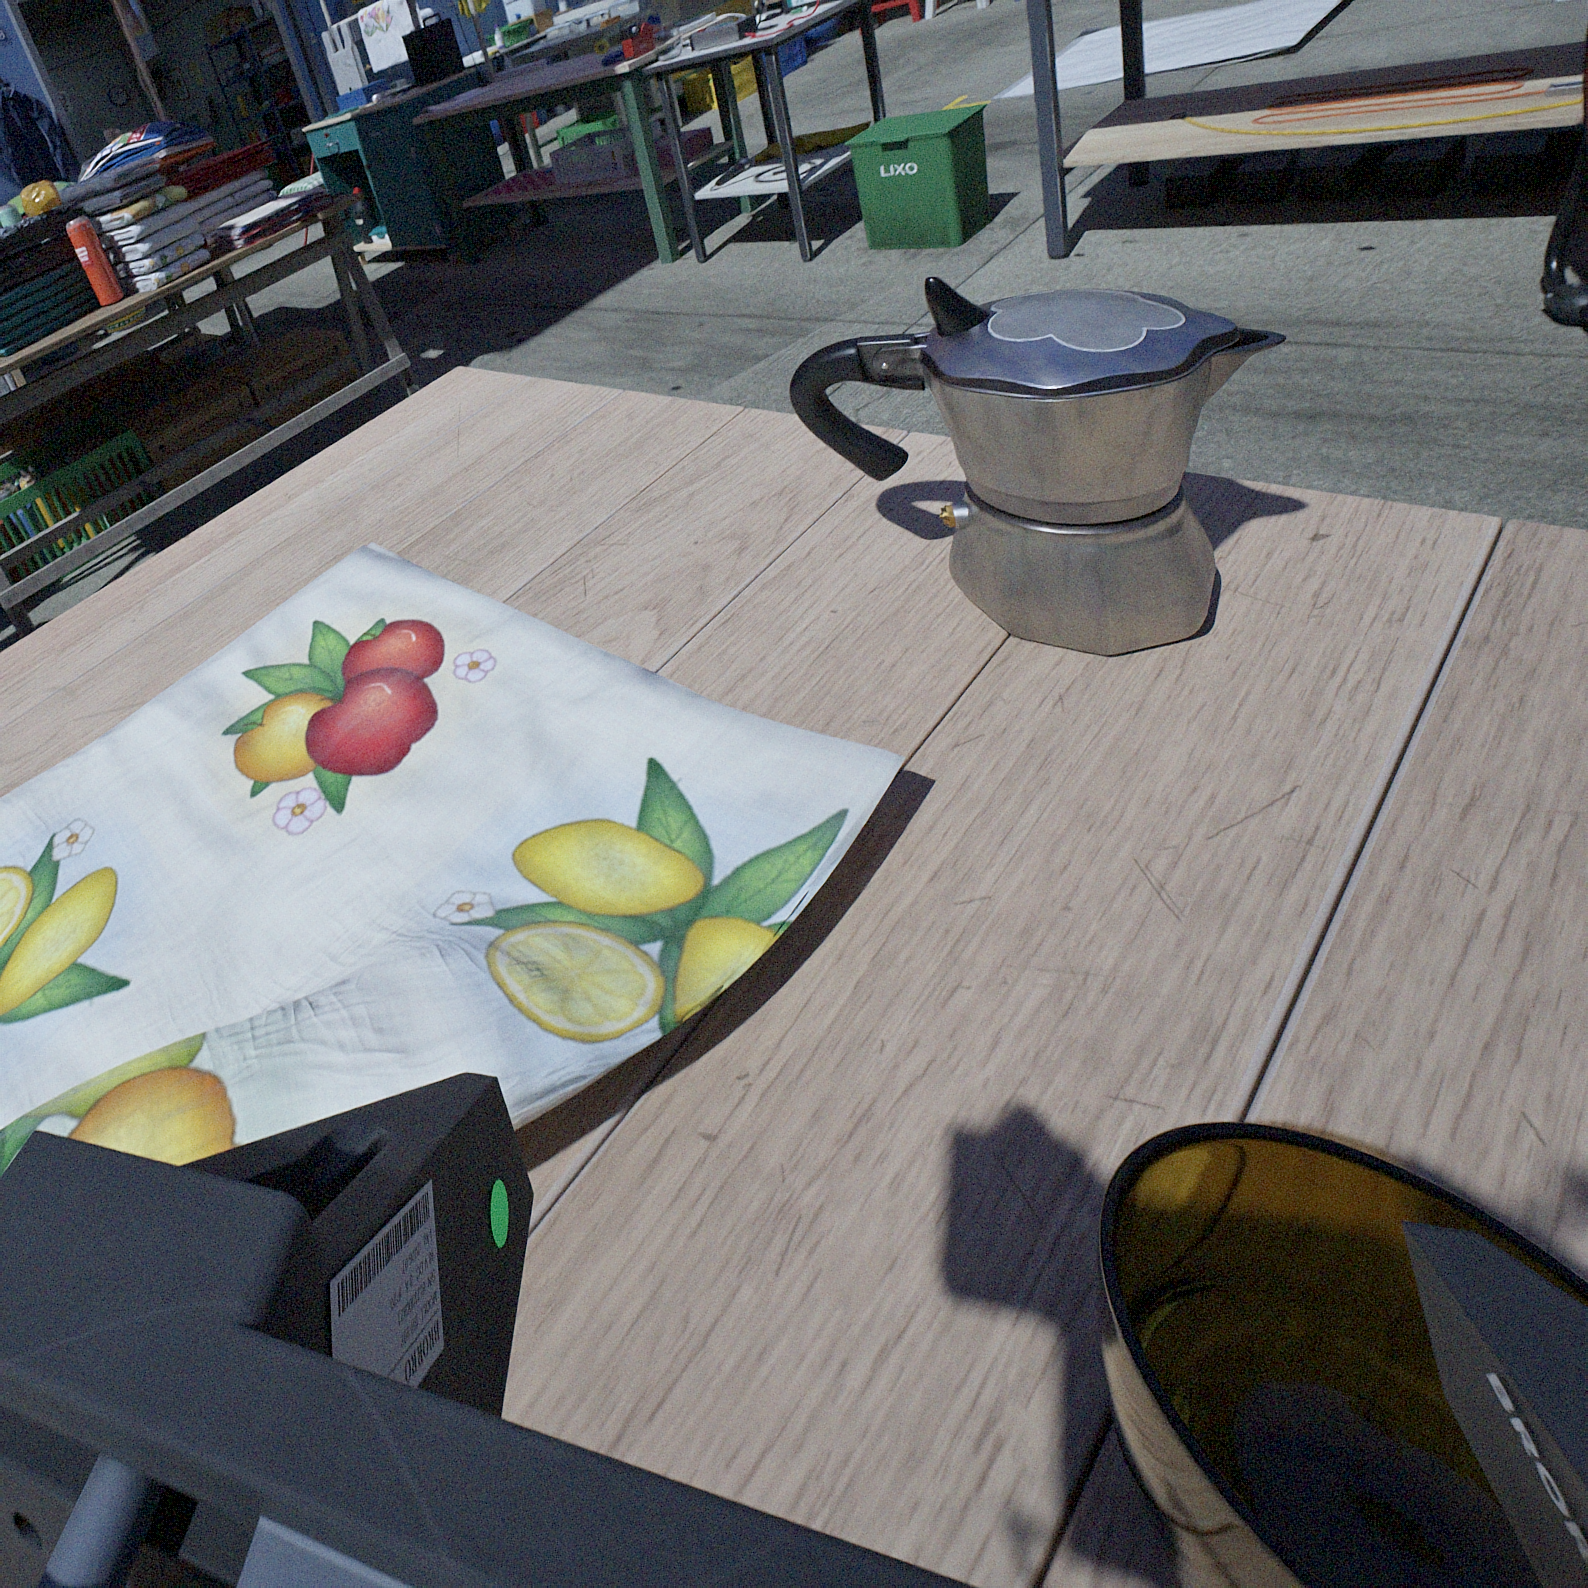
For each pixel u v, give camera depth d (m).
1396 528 0.378
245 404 2.830
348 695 0.515
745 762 0.370
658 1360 0.235
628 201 4.131
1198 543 0.360
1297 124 1.822
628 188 3.198
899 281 2.365
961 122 2.328
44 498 2.519
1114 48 3.559
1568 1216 0.204
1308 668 0.338
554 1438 0.050
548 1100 0.261
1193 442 1.450
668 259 3.139
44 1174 0.078
